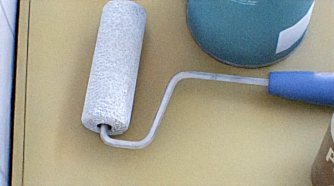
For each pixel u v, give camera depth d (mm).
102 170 578
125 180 573
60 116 600
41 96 609
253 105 600
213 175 573
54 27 641
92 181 573
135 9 606
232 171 574
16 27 656
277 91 586
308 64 617
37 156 584
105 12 608
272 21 554
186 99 605
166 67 619
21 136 593
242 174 573
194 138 588
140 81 613
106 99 564
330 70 614
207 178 572
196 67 618
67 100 607
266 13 543
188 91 608
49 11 649
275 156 579
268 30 565
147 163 579
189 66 619
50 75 619
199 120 595
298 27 586
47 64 624
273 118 594
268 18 550
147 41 631
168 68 619
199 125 593
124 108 569
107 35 593
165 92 586
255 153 581
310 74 584
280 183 568
